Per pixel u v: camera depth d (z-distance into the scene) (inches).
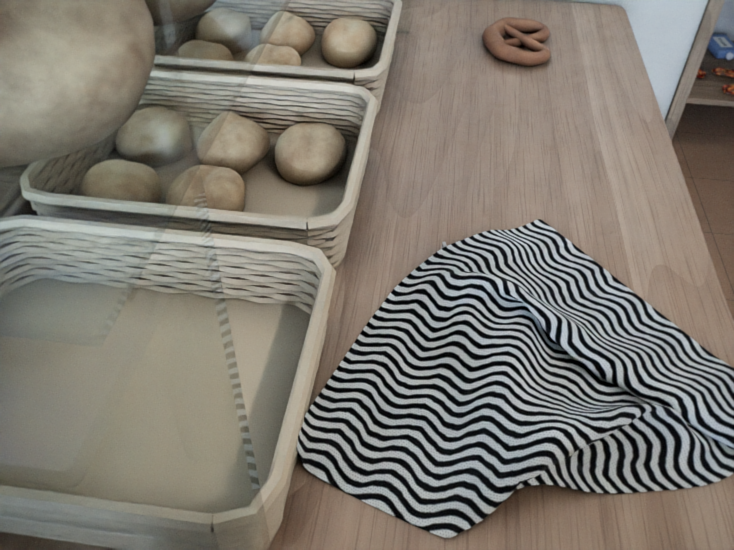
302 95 30.45
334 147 28.21
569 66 37.32
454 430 19.99
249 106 31.08
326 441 19.87
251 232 23.82
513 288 22.30
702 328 23.39
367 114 28.09
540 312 21.91
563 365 21.98
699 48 44.94
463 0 43.77
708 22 43.73
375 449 19.75
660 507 18.59
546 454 18.21
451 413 20.46
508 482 18.00
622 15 42.36
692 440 19.59
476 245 25.24
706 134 100.12
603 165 30.45
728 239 82.85
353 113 30.55
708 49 102.82
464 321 22.39
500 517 18.33
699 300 24.37
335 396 21.06
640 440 20.02
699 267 25.64
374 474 19.16
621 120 33.27
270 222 23.10
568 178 29.70
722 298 24.46
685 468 19.39
